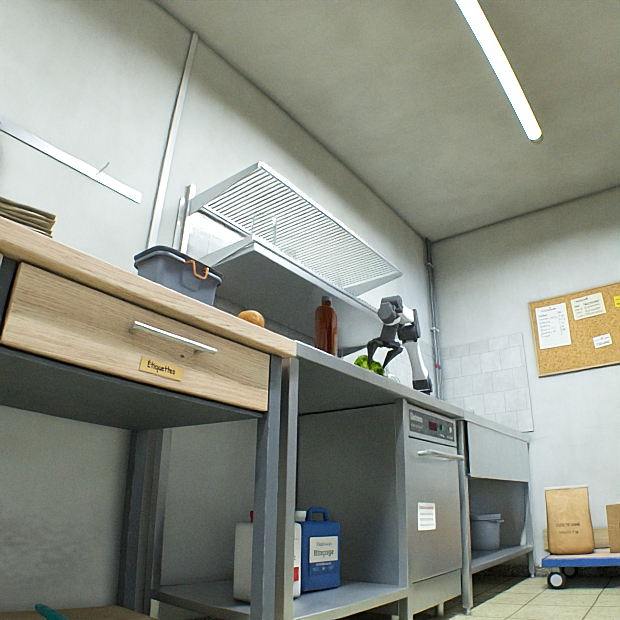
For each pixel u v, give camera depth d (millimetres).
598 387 2929
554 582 2321
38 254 748
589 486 2781
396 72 2413
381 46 2262
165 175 1860
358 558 1735
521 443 2920
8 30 1402
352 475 1863
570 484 2855
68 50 1593
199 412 1125
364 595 1411
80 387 919
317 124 2789
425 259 3927
